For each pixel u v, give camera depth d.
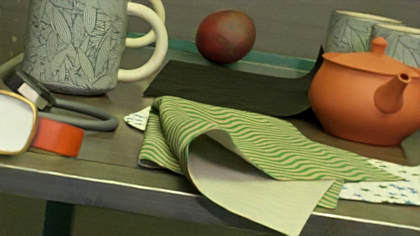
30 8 0.859
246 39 1.178
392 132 0.835
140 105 0.860
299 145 0.737
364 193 0.656
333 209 0.615
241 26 1.180
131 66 1.083
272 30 1.621
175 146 0.653
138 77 0.889
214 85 1.036
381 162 0.766
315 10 1.614
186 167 0.597
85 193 0.601
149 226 1.686
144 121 0.782
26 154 0.632
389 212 0.629
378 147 0.838
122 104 0.852
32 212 1.684
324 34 1.621
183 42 1.290
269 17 1.617
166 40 0.886
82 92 0.854
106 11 0.843
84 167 0.623
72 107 0.778
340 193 0.646
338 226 0.603
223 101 0.945
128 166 0.640
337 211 0.612
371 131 0.833
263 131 0.764
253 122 0.786
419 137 0.919
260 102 0.973
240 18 1.184
